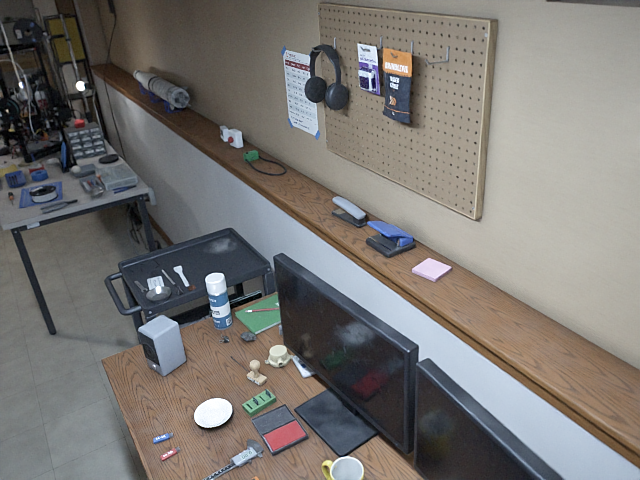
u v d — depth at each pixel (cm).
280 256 153.9
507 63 116.7
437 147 140.1
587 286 116.3
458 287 141.2
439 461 115.3
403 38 138.8
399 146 153.6
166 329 170.7
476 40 119.0
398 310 156.1
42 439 252.0
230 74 248.9
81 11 438.1
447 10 126.7
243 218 247.1
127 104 386.7
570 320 123.0
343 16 157.8
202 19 258.0
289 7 186.8
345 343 136.7
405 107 137.7
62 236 433.6
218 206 274.1
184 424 157.1
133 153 421.8
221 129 257.6
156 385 171.9
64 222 456.2
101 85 451.7
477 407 101.0
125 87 375.0
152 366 176.0
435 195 146.9
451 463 111.0
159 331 169.9
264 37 209.3
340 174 191.2
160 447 150.4
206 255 226.6
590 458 109.9
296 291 149.4
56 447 247.4
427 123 140.7
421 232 160.9
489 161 129.6
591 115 103.8
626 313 110.2
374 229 171.8
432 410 111.8
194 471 142.8
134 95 352.4
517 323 126.9
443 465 114.2
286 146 221.5
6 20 680.9
